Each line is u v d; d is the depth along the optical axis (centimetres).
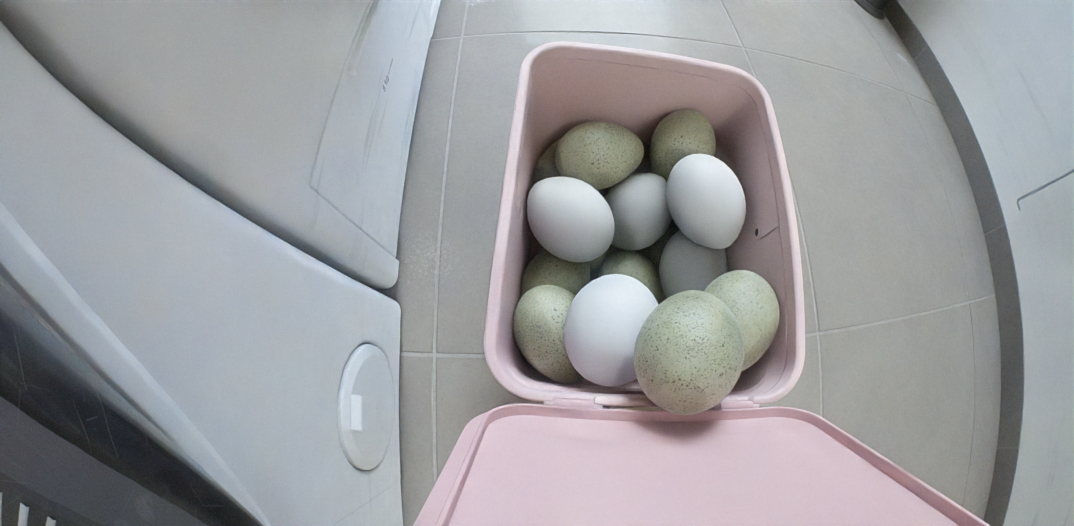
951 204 42.9
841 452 12.8
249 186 16.7
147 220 9.2
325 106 23.7
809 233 41.9
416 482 35.0
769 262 24.8
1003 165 33.1
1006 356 31.2
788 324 21.4
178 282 10.9
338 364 24.6
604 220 29.2
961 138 44.6
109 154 7.0
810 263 40.8
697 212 26.7
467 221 43.4
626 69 28.4
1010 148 30.1
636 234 32.1
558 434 17.3
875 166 45.0
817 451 13.7
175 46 9.5
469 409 37.4
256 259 16.4
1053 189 18.7
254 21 14.4
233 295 14.5
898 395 34.6
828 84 49.7
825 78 50.2
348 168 28.2
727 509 10.6
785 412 17.9
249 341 15.4
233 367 13.9
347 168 28.1
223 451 12.0
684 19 53.2
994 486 23.2
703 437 16.9
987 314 36.0
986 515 21.5
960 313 36.9
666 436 17.2
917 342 36.5
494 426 17.2
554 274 31.6
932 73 49.2
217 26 11.8
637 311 21.6
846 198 43.3
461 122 47.4
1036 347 22.7
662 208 31.1
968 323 36.2
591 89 31.4
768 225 25.2
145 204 9.1
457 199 44.2
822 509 9.3
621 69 28.5
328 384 22.9
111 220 7.4
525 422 18.2
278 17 16.4
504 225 22.7
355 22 26.3
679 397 16.1
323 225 24.5
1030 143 23.7
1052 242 20.0
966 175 44.9
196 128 12.0
